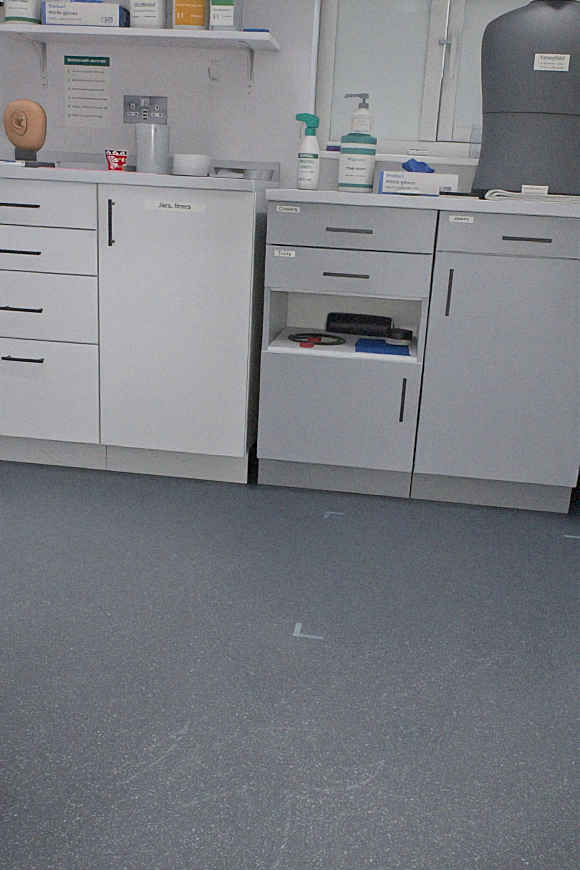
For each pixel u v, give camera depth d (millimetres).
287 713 1493
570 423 2391
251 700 1524
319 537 2253
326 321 2738
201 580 1973
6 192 2421
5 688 1520
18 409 2600
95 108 2765
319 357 2438
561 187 2389
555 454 2421
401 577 2045
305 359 2445
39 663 1604
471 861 1183
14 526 2217
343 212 2319
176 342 2473
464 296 2336
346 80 2816
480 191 2465
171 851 1172
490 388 2395
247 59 2658
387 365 2417
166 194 2361
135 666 1611
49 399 2577
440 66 2743
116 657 1638
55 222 2425
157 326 2468
